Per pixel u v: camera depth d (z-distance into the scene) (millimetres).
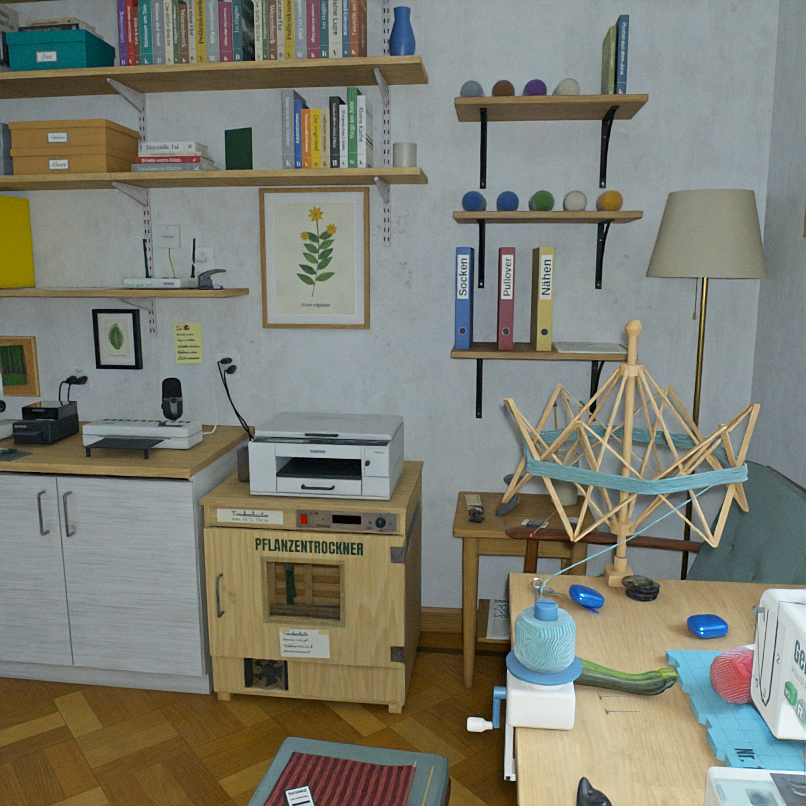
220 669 2282
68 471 2176
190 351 2692
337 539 2142
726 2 2292
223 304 2651
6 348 2765
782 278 2232
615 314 2498
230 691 2291
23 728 2146
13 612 2313
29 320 2749
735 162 2371
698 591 1372
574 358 2233
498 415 2604
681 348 2492
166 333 2695
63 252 2687
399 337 2597
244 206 2581
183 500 2177
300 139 2274
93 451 2330
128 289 2456
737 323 2456
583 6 2343
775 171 2300
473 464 2645
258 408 2703
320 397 2668
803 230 2010
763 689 701
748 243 2098
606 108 2220
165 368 2718
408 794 1382
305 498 2190
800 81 2111
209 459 2282
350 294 2570
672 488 1186
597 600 1288
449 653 2597
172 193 2603
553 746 924
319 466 2263
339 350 2630
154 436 2352
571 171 2435
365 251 2530
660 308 2477
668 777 864
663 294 2468
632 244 2452
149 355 2717
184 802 1854
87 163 2352
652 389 2527
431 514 2696
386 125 2467
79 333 2734
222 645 2246
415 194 2507
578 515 2379
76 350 2747
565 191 2448
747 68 2318
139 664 2291
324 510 2148
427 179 2468
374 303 2587
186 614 2241
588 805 676
